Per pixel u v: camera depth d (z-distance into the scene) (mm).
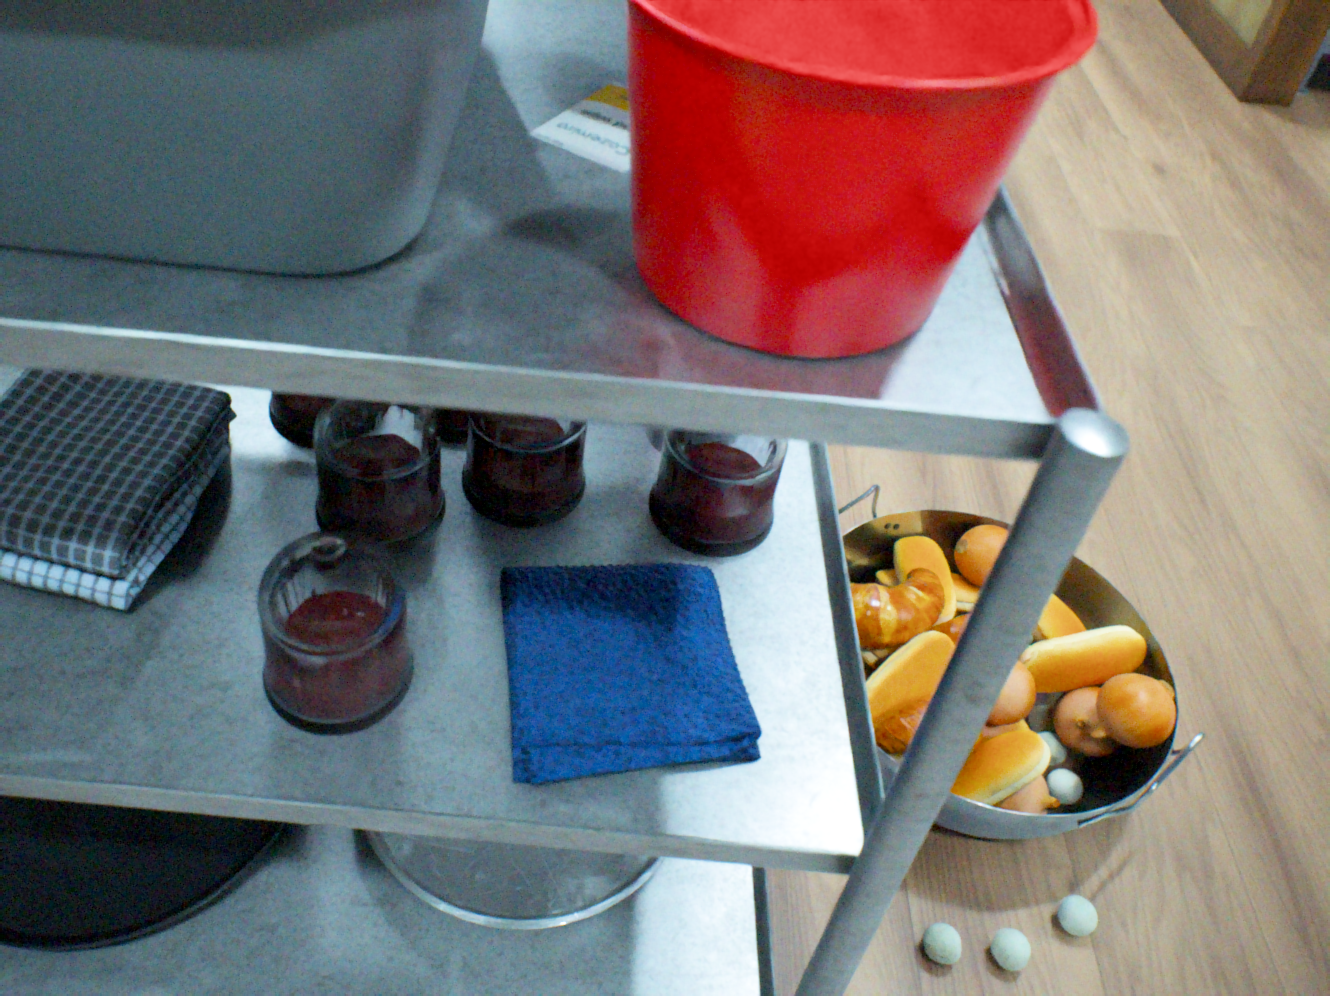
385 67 432
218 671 727
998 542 1365
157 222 484
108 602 745
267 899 943
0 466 759
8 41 424
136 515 733
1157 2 3190
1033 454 445
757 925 955
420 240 534
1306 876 1225
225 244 490
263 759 683
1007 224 554
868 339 481
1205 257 2175
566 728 699
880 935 1144
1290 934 1175
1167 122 2611
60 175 469
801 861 646
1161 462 1718
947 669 511
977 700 503
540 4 756
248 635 750
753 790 690
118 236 491
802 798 689
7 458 764
